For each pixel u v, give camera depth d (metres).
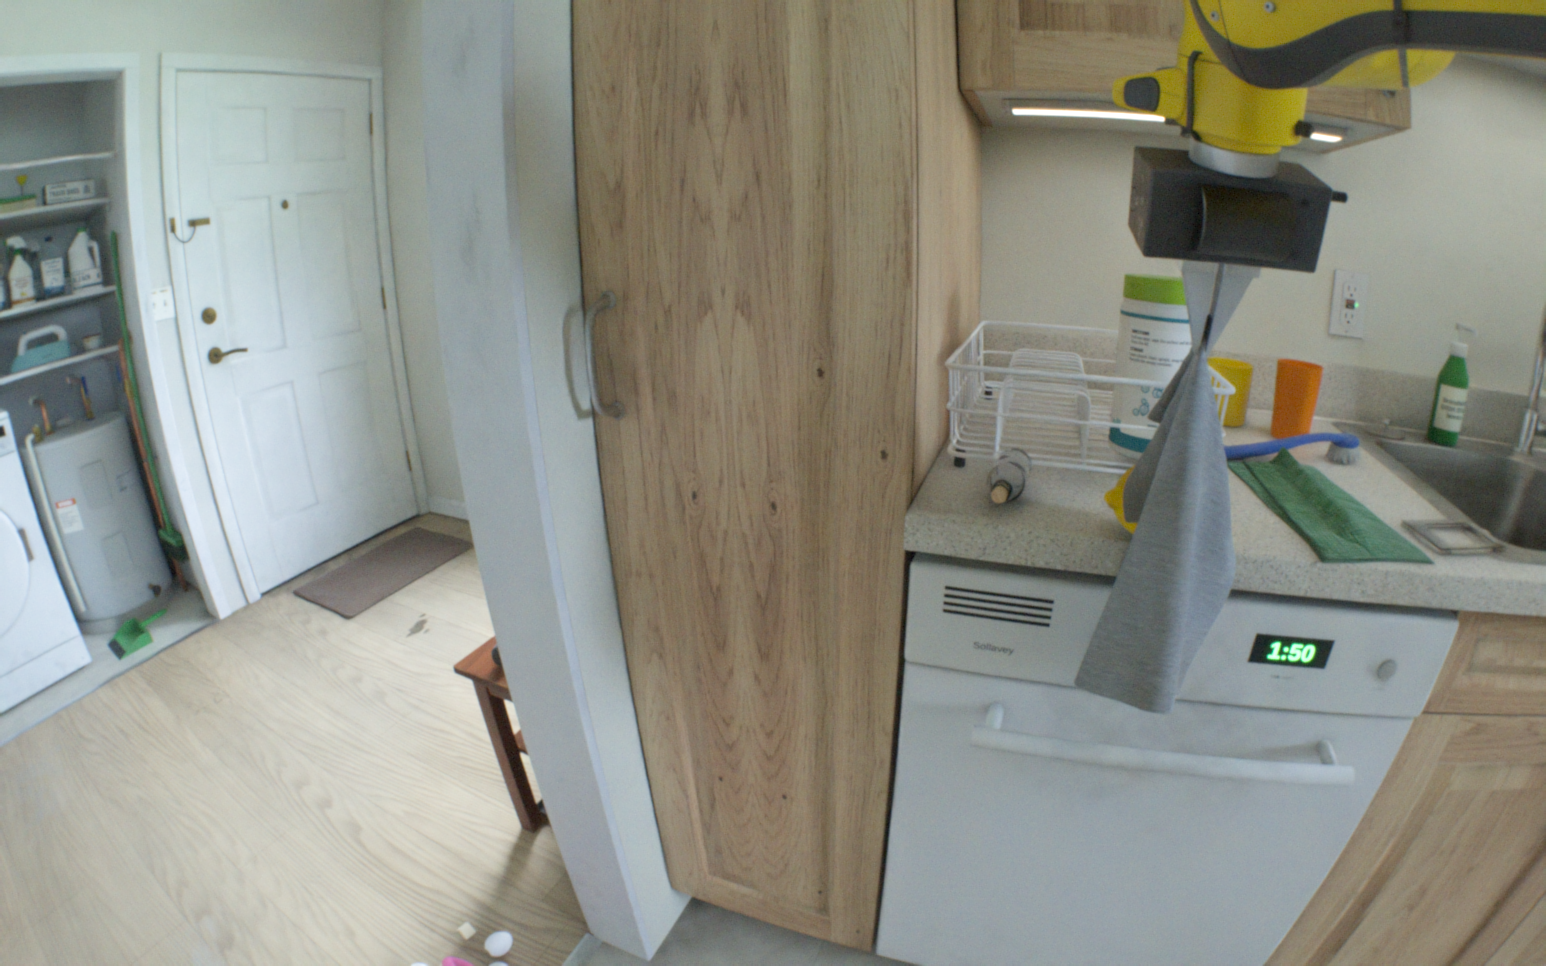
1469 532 0.512
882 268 0.604
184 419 1.843
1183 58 0.331
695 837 0.980
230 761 1.349
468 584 2.363
